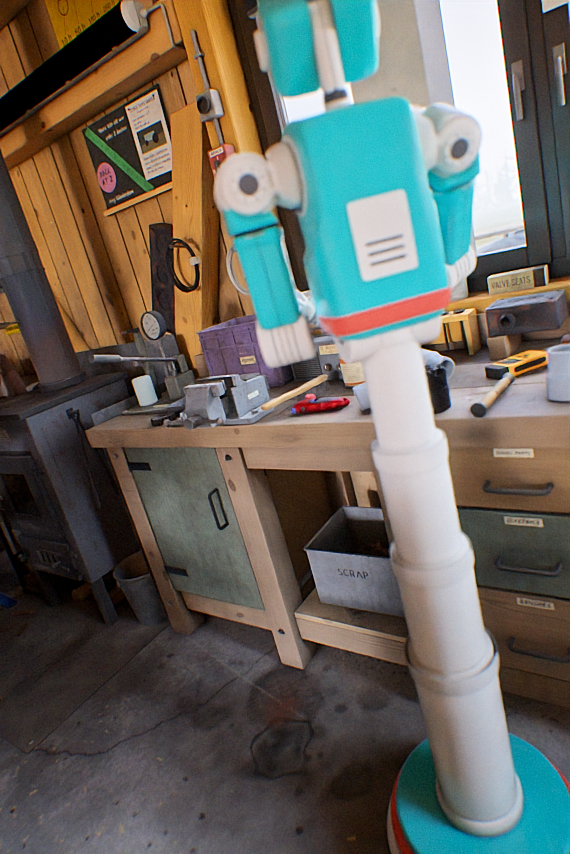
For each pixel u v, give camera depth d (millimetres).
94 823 1406
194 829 1323
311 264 773
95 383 2188
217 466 1604
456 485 1185
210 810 1360
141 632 2144
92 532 2175
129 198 2345
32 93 2131
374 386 815
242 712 1633
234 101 1804
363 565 1561
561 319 1331
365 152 690
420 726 1437
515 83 1384
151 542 1957
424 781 1136
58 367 2296
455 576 866
